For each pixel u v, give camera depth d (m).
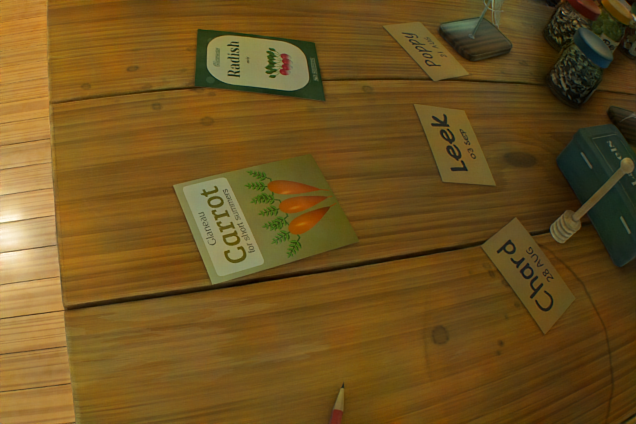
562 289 0.341
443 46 0.480
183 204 0.366
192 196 0.369
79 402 0.299
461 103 0.439
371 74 0.448
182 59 0.443
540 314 0.331
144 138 0.396
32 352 1.066
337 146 0.400
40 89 1.433
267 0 0.497
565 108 0.456
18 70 1.472
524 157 0.411
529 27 0.532
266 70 0.436
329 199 0.372
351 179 0.385
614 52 0.546
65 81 0.425
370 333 0.325
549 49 0.513
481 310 0.334
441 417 0.297
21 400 1.015
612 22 0.494
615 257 0.352
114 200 0.367
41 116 1.381
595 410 0.294
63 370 1.050
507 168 0.402
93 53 0.444
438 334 0.325
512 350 0.319
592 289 0.345
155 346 0.317
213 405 0.300
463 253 0.357
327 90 0.432
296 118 0.413
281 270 0.345
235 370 0.311
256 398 0.303
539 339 0.323
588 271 0.354
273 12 0.486
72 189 0.371
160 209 0.365
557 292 0.340
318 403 0.302
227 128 0.404
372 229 0.364
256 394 0.304
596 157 0.354
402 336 0.324
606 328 0.328
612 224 0.350
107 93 0.419
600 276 0.352
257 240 0.352
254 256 0.347
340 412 0.293
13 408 1.006
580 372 0.310
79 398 0.300
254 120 0.409
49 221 1.220
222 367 0.312
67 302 0.329
